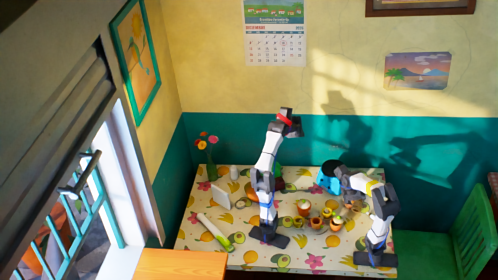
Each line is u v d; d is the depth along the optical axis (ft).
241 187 8.905
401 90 8.013
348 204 8.232
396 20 7.285
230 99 8.570
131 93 6.451
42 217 4.055
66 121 4.501
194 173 9.799
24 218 3.912
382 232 6.924
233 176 9.000
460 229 8.651
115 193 6.539
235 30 7.731
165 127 7.990
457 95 7.935
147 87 7.117
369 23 7.370
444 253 8.737
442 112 8.171
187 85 8.504
